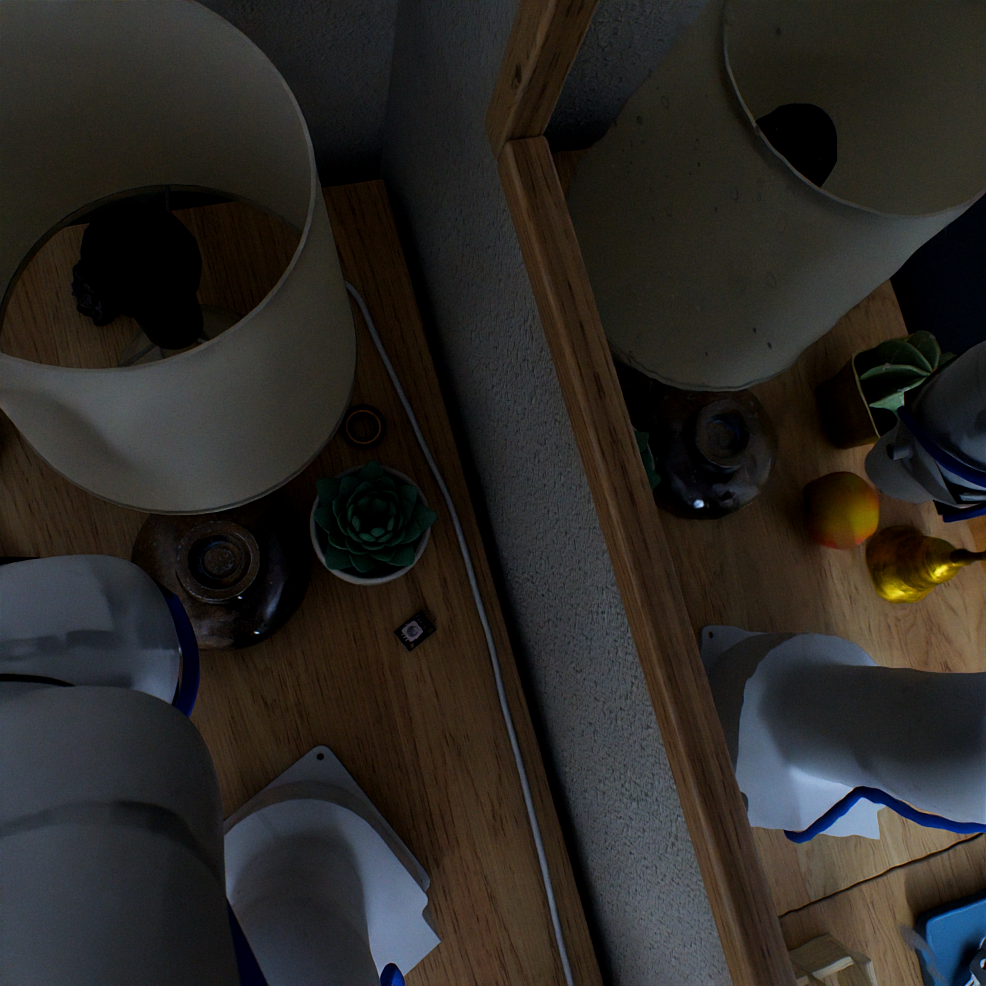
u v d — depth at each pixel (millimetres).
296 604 588
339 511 565
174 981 166
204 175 499
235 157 464
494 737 641
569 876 636
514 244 461
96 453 388
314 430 473
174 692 324
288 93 330
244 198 520
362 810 570
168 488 439
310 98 650
